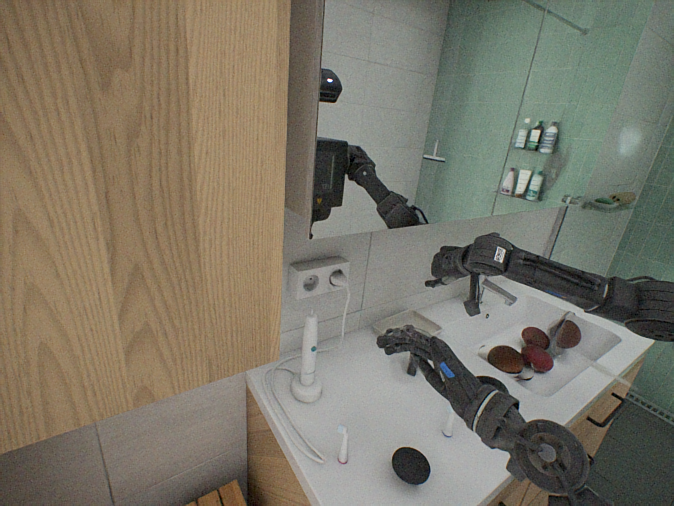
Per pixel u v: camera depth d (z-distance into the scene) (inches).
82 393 12.66
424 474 20.45
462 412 16.15
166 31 10.27
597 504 12.05
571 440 13.10
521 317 48.49
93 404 13.04
